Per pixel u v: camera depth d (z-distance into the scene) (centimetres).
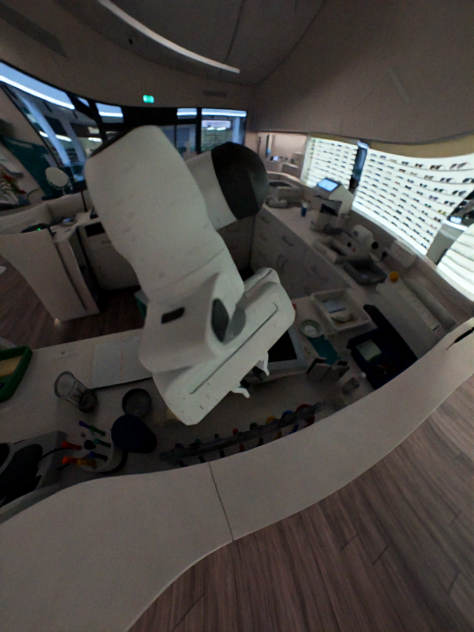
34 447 33.6
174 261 14.0
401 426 30.5
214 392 21.3
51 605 16.3
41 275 128.5
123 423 36.6
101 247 167.3
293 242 145.5
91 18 383.3
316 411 44.2
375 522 83.4
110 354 59.9
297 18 302.7
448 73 176.0
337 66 269.8
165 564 17.2
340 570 72.8
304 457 28.0
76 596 16.4
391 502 89.3
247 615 65.1
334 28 271.1
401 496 91.3
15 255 109.1
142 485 22.6
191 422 20.0
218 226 23.2
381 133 232.7
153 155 10.7
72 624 15.8
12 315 169.8
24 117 444.2
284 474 26.1
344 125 289.2
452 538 84.1
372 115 236.2
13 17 387.6
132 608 15.9
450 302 79.0
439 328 62.9
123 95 461.0
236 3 294.1
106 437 36.9
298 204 193.4
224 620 64.3
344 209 129.7
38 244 111.0
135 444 33.8
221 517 20.8
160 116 532.2
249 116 629.9
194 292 15.0
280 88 416.1
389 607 70.4
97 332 170.6
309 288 138.1
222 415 51.9
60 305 157.4
